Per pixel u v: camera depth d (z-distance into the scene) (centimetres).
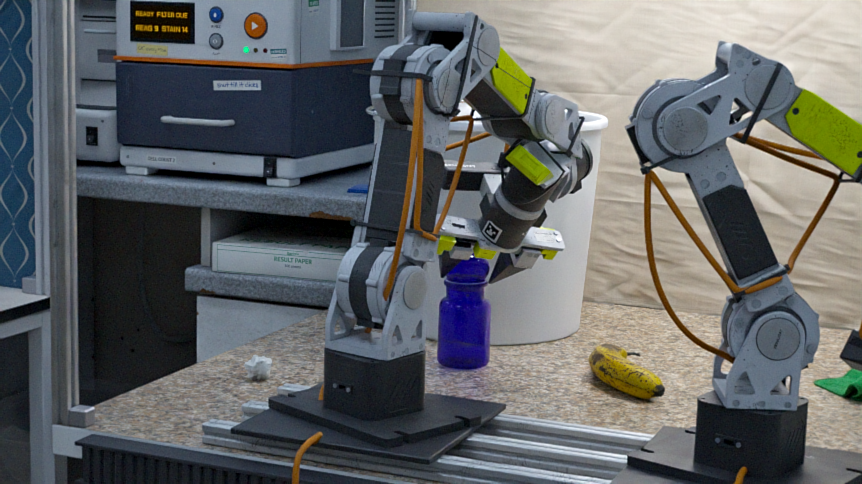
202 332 256.5
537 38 214.2
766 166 204.4
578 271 192.4
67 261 145.7
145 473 142.0
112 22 272.6
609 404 161.9
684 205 208.9
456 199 183.6
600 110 212.2
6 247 257.5
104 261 335.1
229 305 253.7
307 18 247.0
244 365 167.2
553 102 158.0
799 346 126.1
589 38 211.3
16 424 306.0
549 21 212.9
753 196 205.7
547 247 170.5
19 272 257.2
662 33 206.9
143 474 141.8
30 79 250.5
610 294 215.5
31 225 254.8
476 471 132.8
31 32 249.1
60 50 142.1
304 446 132.6
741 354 126.3
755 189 205.5
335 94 259.7
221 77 248.5
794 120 123.5
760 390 126.8
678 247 210.1
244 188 247.1
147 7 251.5
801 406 129.5
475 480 133.0
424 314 144.0
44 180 248.8
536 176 156.8
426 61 141.1
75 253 146.8
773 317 125.7
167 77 252.4
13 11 249.9
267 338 187.9
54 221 145.3
